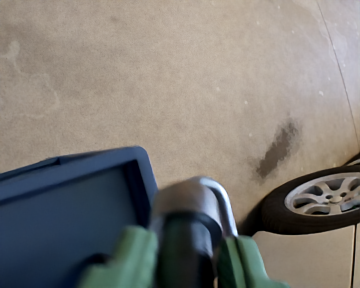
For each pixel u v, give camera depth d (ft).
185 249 0.315
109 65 3.550
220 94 4.348
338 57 6.085
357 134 6.274
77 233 0.806
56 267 0.768
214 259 4.151
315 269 2.457
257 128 4.673
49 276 0.756
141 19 3.787
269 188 4.741
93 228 0.829
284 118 5.005
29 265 0.732
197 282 0.273
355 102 6.320
